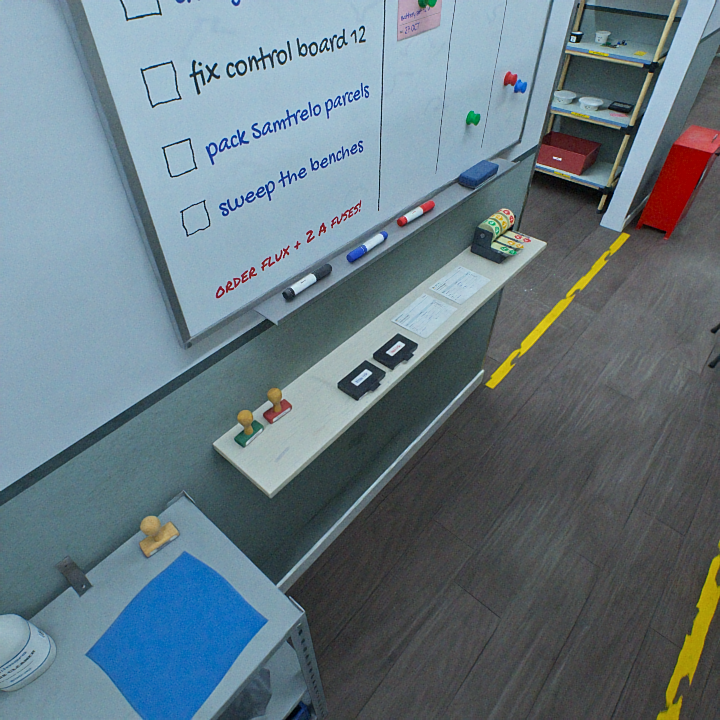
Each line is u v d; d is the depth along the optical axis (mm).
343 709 1391
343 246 957
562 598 1608
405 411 1718
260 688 1029
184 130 600
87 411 701
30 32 454
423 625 1549
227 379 904
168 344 758
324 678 1445
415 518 1807
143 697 701
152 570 830
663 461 1986
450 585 1638
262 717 1011
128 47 510
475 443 2046
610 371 2345
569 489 1894
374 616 1567
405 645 1508
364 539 1749
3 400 599
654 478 1930
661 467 1966
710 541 1747
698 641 1516
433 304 1264
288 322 964
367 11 731
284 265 856
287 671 1070
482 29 976
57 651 743
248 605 791
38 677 718
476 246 1416
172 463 896
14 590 751
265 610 786
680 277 2896
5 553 706
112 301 649
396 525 1787
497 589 1628
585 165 3396
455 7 881
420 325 1206
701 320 2617
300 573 1642
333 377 1082
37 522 724
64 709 691
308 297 859
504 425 2113
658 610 1582
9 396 602
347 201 906
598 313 2655
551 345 2472
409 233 998
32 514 710
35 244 544
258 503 1216
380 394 1050
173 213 642
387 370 1098
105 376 696
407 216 1030
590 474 1942
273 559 1446
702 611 1579
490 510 1831
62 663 731
